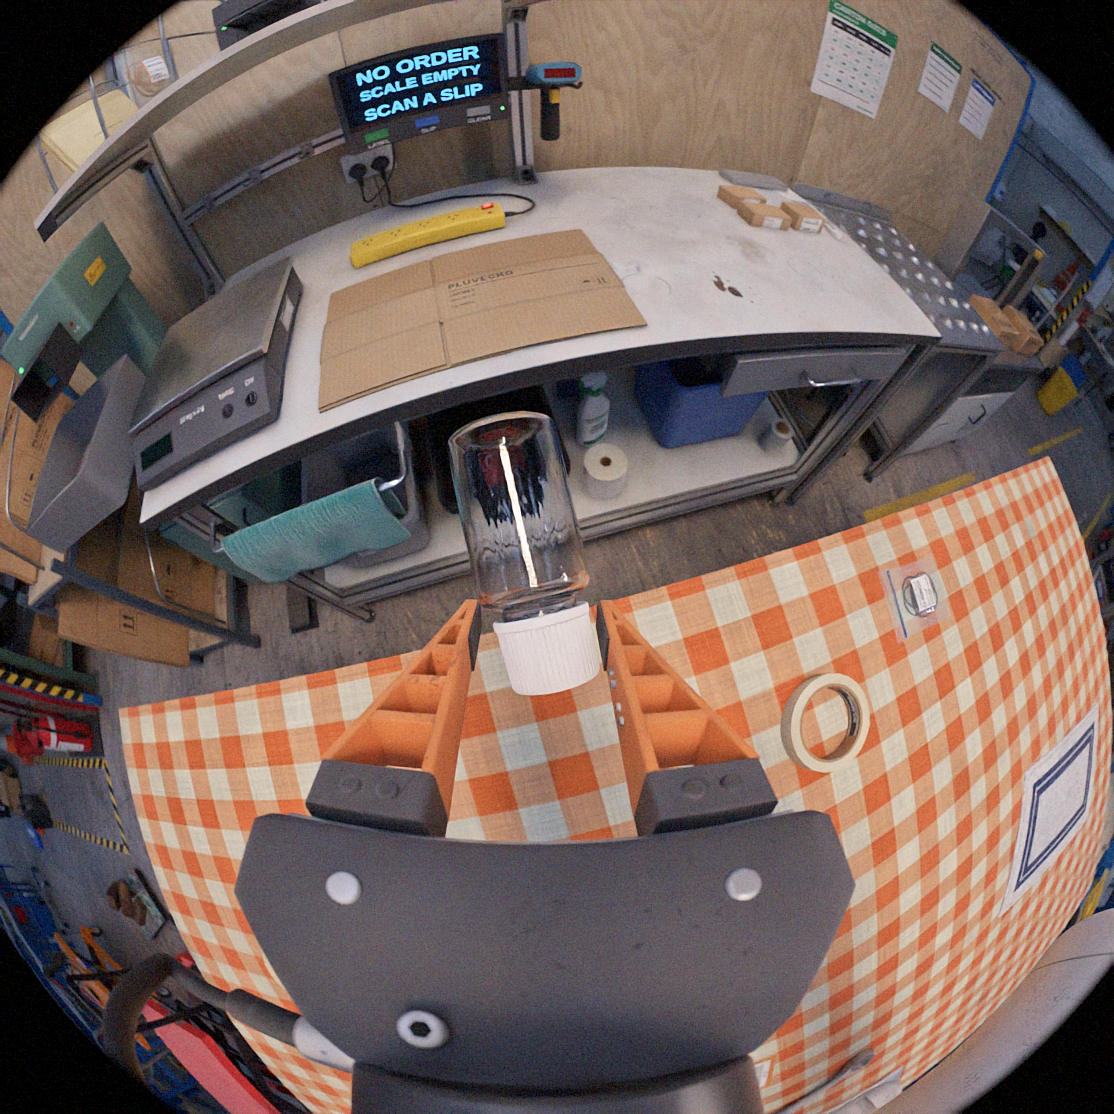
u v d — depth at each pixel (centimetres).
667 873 5.3
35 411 27.2
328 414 46.9
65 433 41.3
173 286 59.9
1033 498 47.7
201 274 56.0
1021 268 68.4
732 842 5.7
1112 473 168.8
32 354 21.3
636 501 115.6
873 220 80.4
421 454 120.9
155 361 43.9
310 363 50.3
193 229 45.3
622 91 55.7
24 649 82.3
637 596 42.4
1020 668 37.8
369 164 58.1
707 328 51.3
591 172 70.9
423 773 7.6
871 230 76.6
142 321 47.1
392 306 52.5
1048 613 40.2
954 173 60.0
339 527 57.6
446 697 9.8
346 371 48.3
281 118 37.4
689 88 54.5
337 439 48.2
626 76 51.3
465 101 36.5
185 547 89.2
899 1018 19.0
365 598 109.2
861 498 143.8
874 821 33.5
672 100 58.5
